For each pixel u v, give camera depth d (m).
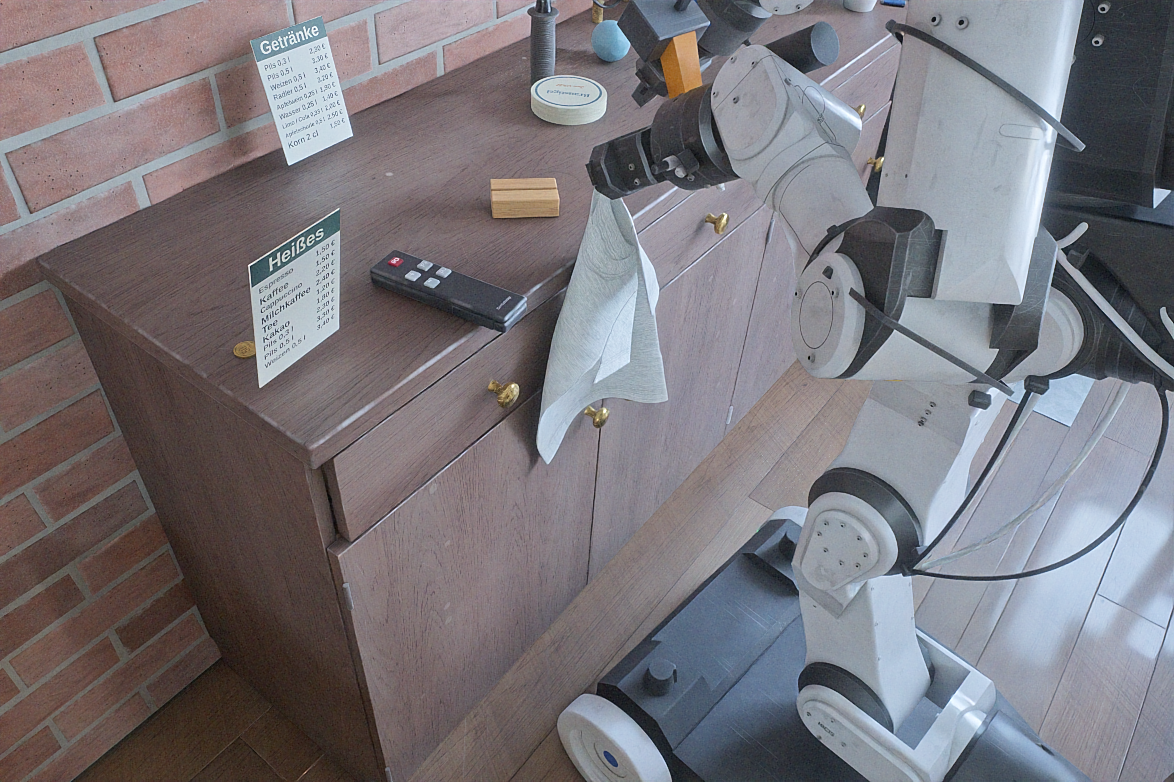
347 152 1.183
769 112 0.675
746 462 1.981
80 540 1.217
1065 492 1.961
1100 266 0.752
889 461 0.995
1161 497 1.965
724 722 1.357
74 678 1.322
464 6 1.346
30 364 1.046
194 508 1.166
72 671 1.312
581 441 1.316
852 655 1.203
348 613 1.018
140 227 1.037
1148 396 2.204
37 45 0.899
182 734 1.479
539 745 1.496
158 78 1.012
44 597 1.211
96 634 1.316
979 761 1.147
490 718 1.525
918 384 0.883
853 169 0.673
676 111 0.800
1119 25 0.588
